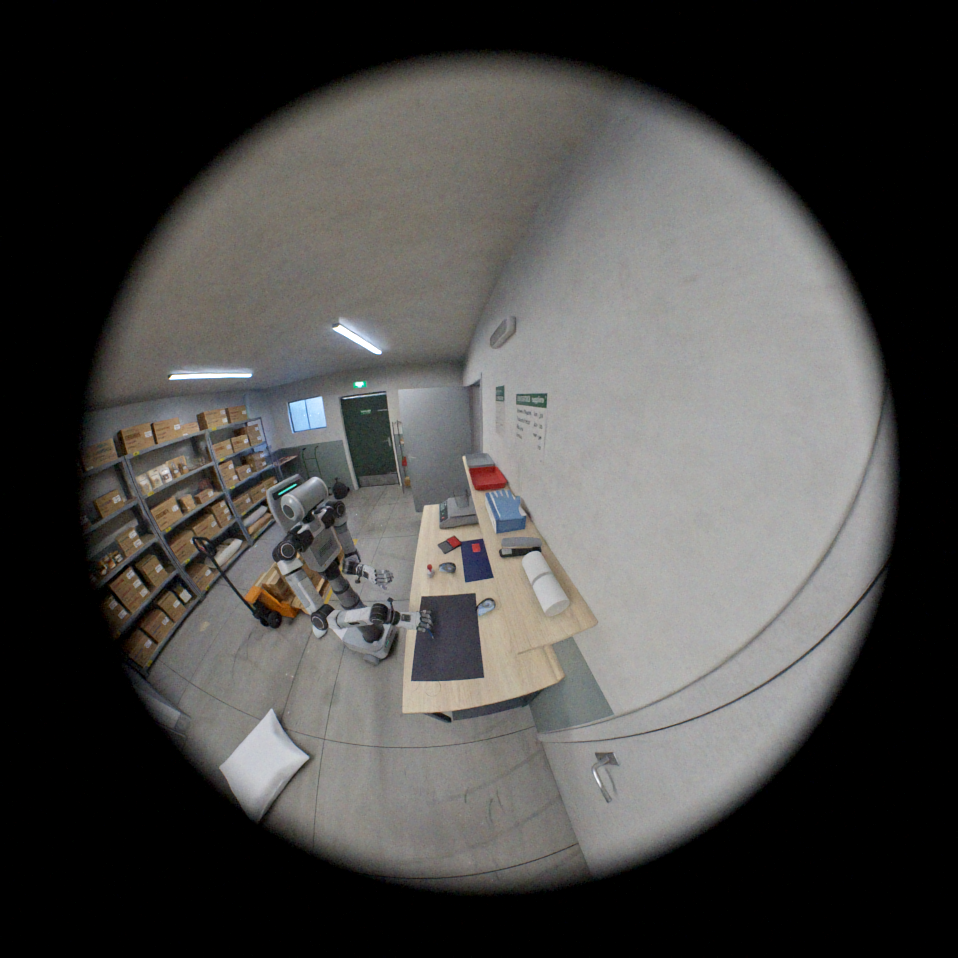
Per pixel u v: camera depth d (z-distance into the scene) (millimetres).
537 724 709
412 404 2588
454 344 2327
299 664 850
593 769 178
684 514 203
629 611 289
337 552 907
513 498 825
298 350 1418
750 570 102
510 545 583
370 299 934
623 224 165
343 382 3150
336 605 1494
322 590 1594
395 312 1207
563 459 526
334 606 1477
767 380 80
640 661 234
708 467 167
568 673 477
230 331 552
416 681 512
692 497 191
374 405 3566
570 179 195
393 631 1277
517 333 742
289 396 2888
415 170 197
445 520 1426
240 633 793
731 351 111
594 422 387
